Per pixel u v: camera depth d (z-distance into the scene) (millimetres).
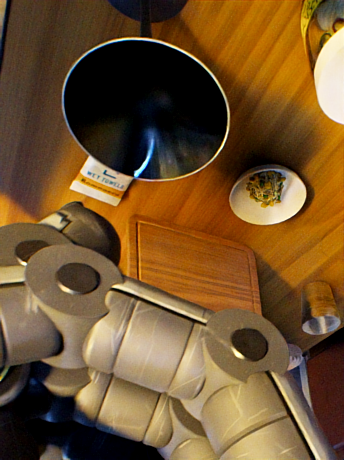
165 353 112
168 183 624
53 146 554
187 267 681
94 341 109
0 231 140
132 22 440
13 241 140
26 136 538
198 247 704
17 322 101
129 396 135
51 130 534
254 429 111
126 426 137
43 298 103
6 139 539
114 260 164
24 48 451
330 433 1568
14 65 465
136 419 136
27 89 488
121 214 668
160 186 628
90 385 132
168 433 140
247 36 462
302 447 109
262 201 639
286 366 121
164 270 658
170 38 457
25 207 637
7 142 543
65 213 156
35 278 104
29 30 437
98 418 136
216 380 115
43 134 538
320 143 590
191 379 116
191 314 117
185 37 457
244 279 731
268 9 442
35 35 442
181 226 702
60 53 459
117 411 135
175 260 674
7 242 139
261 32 460
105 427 138
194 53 472
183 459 137
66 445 156
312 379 1673
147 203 653
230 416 112
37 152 559
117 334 109
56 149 558
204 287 684
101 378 133
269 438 109
